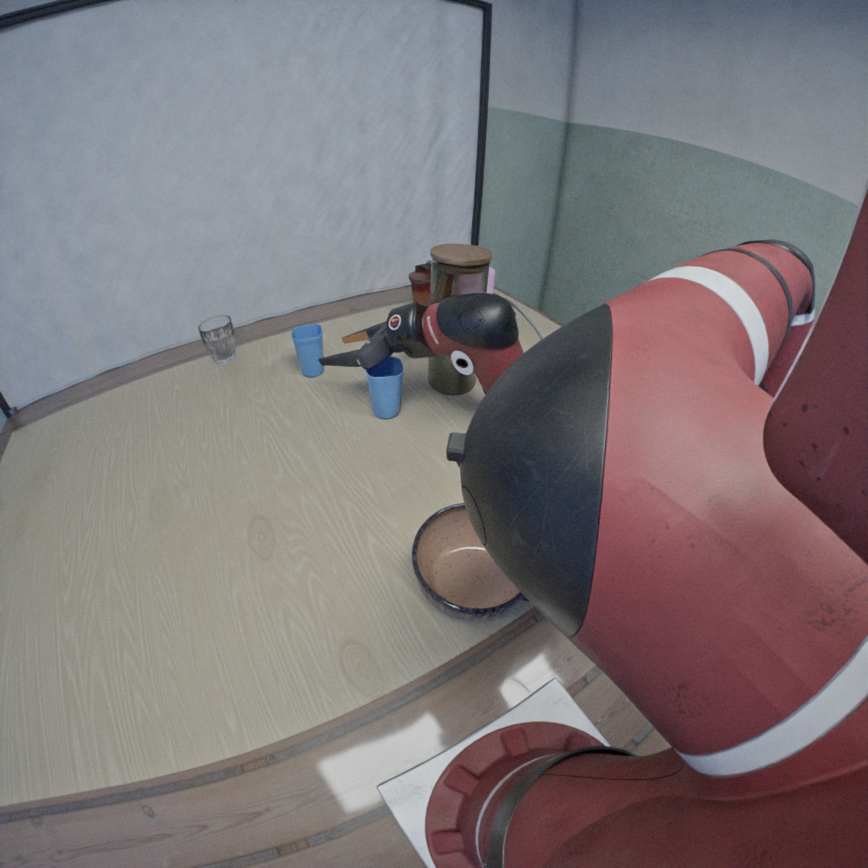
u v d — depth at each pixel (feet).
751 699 0.202
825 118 1.471
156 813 0.702
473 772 0.891
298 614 1.382
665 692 0.279
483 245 4.617
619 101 3.219
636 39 2.535
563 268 5.213
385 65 2.362
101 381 2.646
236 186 2.519
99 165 1.813
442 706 1.134
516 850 0.419
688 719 0.254
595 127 3.687
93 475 1.863
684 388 0.343
